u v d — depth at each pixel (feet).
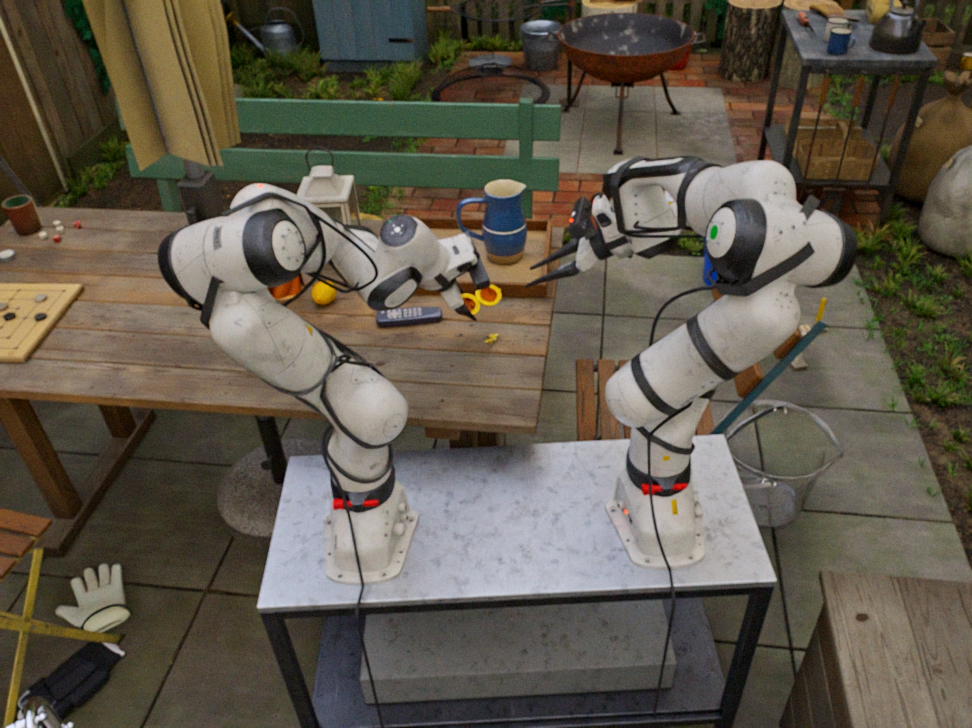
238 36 18.820
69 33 13.425
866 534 7.624
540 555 5.039
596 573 4.923
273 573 4.999
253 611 7.191
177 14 5.018
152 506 8.176
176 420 9.158
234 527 7.718
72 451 8.828
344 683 6.101
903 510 7.833
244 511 7.764
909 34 10.341
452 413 5.490
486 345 6.055
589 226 5.343
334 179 6.809
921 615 4.781
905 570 7.302
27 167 12.652
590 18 14.761
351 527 4.837
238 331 3.754
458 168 8.896
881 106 15.318
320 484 5.557
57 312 6.474
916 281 10.741
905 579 4.975
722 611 7.038
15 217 7.412
